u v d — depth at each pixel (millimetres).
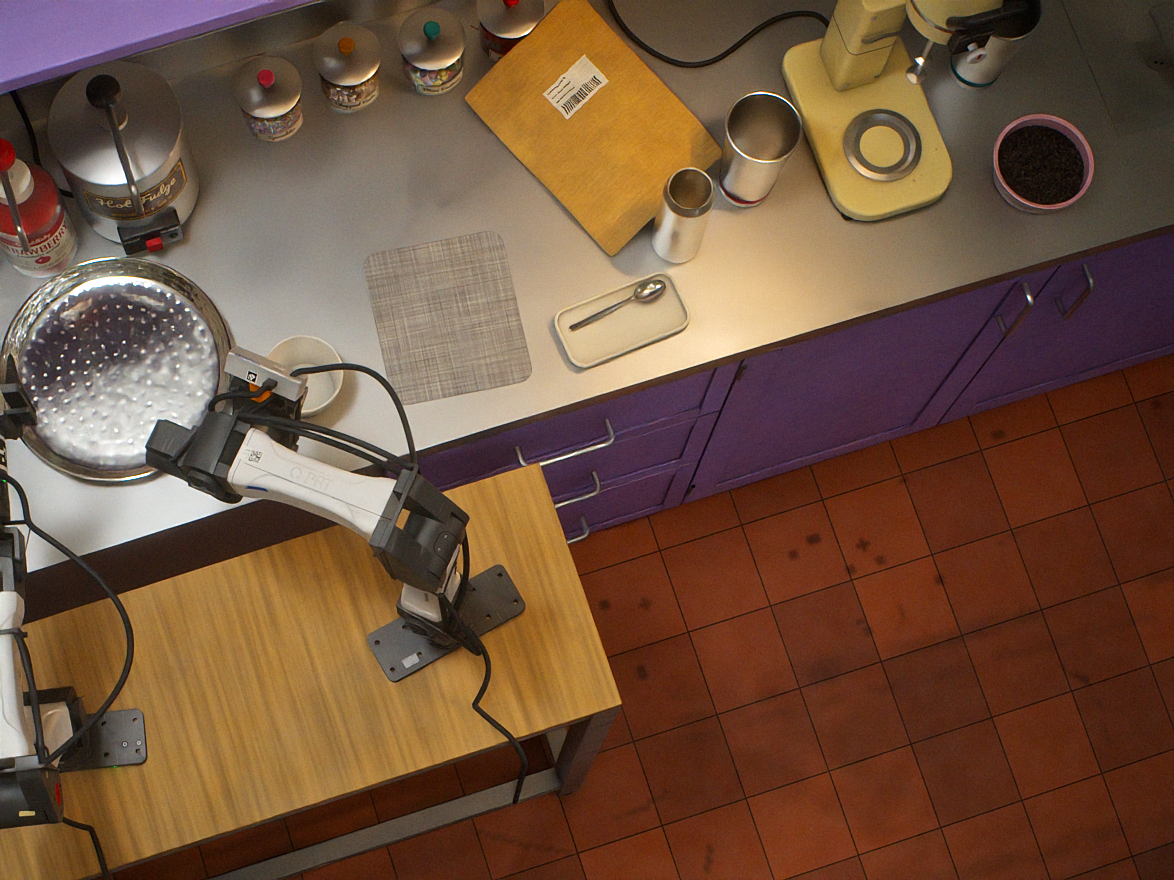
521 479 2576
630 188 2568
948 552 3469
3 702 2084
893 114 2595
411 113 2627
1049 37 2663
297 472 2120
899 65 2615
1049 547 3473
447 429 2555
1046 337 3072
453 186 2611
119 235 2518
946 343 2922
